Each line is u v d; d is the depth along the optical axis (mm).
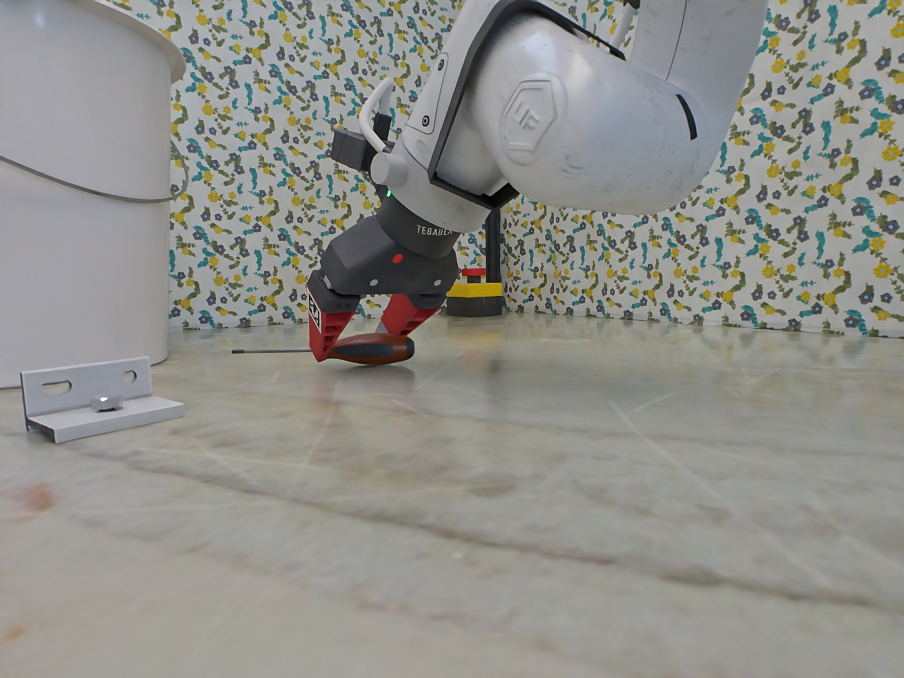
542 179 266
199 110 781
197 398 353
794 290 661
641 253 826
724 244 719
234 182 816
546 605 129
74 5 389
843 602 128
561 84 252
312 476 214
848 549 152
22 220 384
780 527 165
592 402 324
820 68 616
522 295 1031
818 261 634
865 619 122
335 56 882
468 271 957
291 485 205
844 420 277
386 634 119
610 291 871
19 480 215
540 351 531
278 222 853
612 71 253
